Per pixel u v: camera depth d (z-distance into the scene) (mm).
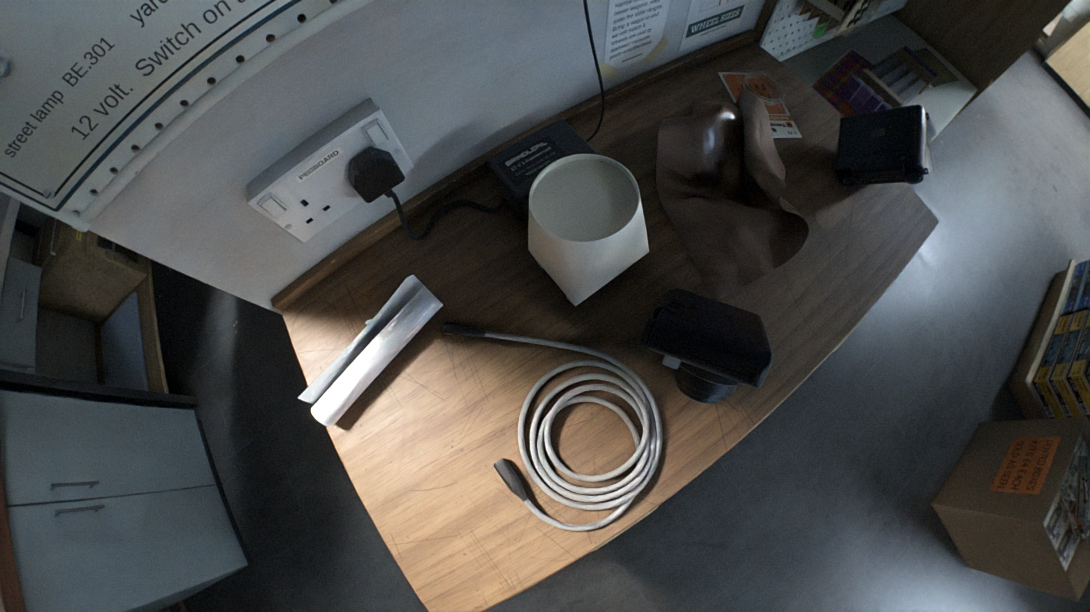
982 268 1109
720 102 377
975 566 743
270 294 410
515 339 383
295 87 238
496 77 351
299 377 1258
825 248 386
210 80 180
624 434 352
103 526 597
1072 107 1341
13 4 51
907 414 1002
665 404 356
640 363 370
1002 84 1430
